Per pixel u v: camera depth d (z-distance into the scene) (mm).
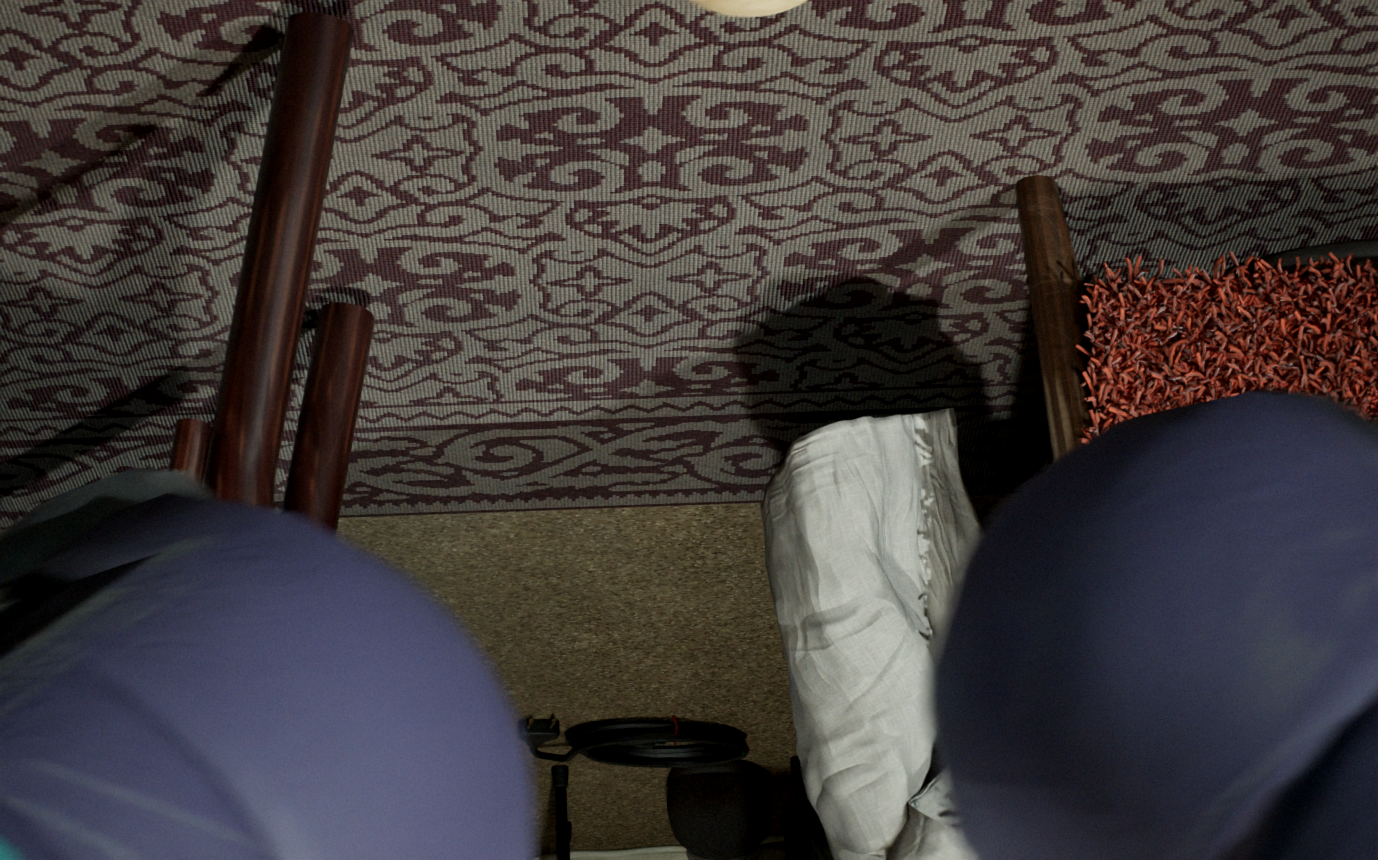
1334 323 1926
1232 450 76
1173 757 73
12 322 2144
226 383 1695
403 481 2446
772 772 3256
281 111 1729
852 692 1944
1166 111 1934
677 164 1973
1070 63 1873
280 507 2486
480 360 2239
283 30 1796
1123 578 74
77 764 73
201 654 77
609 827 3426
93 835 72
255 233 1714
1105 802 74
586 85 1873
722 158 1968
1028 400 2350
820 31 1825
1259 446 76
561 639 2833
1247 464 75
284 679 77
